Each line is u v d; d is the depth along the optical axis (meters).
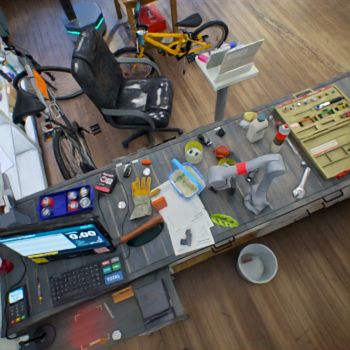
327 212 2.239
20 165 2.570
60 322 1.353
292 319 1.924
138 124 2.191
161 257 1.338
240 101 2.819
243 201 1.430
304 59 3.004
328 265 2.061
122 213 1.455
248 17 3.389
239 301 2.004
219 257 2.152
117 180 1.546
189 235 1.342
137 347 1.926
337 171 1.455
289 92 2.818
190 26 2.523
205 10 3.516
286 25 3.271
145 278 1.414
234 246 2.085
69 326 1.342
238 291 2.034
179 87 2.973
